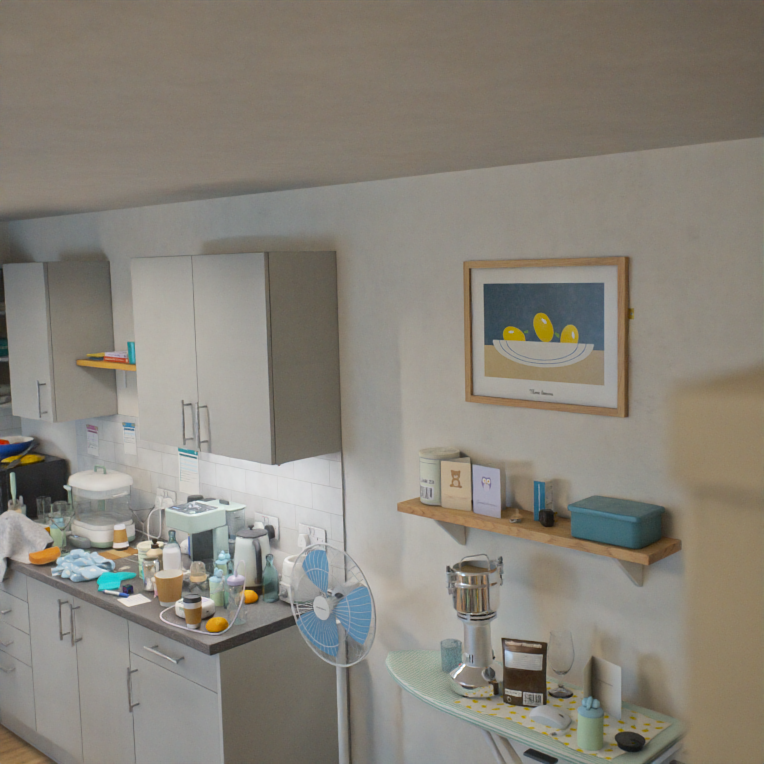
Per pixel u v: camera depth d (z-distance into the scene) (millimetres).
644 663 2714
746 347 2425
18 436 5117
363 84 1536
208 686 3214
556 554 2889
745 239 2401
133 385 4451
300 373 3336
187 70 1394
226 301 3358
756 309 2399
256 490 3864
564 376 2795
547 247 2809
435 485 3017
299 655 3406
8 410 5230
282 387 3281
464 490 2959
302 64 1374
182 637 3227
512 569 3010
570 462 2823
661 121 2038
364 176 3109
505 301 2917
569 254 2760
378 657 3473
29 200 3745
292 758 3409
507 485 2993
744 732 318
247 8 1071
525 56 1359
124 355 4160
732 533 314
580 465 2800
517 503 2972
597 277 2689
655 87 1631
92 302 4438
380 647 3461
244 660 3228
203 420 3520
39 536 4119
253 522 3897
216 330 3414
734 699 319
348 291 3404
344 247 3397
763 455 300
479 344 3002
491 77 1506
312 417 3388
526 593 2981
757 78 1573
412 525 3293
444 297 3099
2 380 5185
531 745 2514
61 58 1295
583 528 2616
